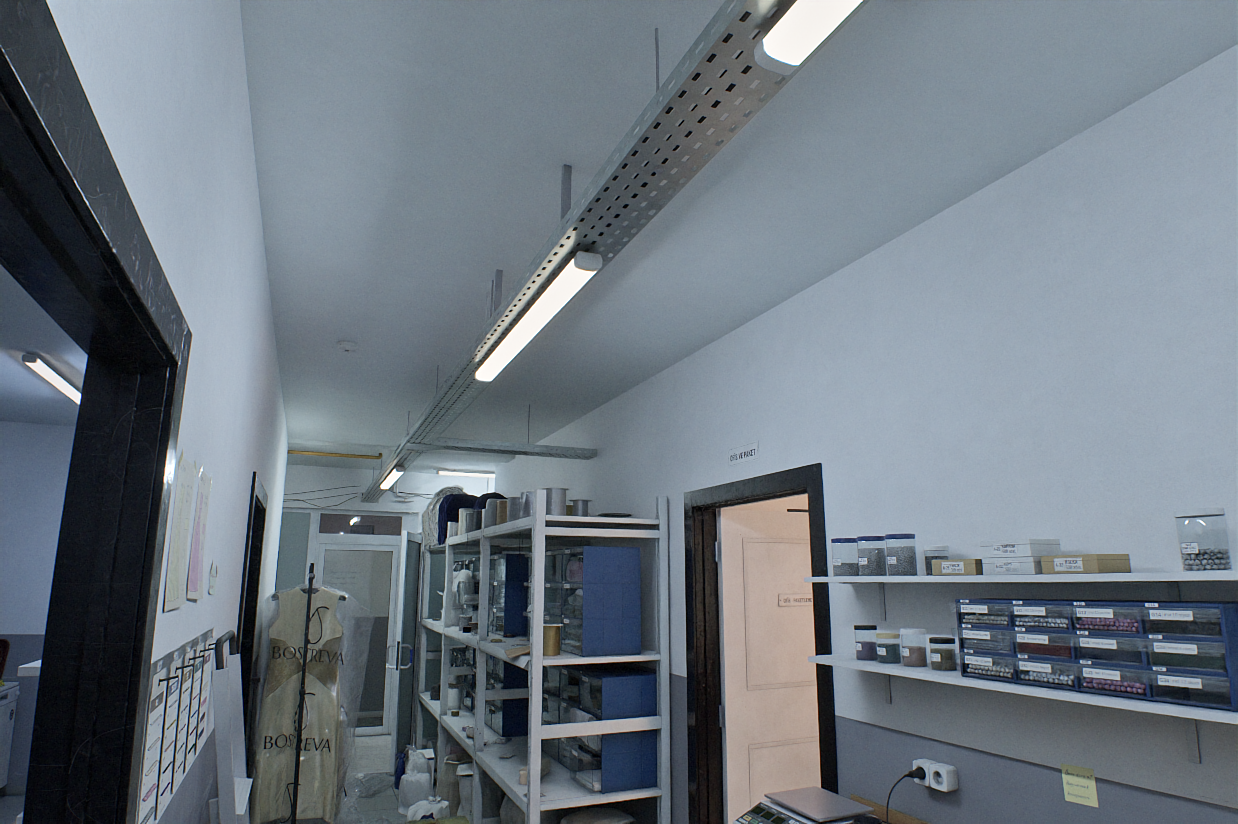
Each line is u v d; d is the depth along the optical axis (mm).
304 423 5607
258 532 3813
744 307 3185
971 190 2196
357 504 7907
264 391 3237
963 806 2042
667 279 2887
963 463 2169
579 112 1839
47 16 527
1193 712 1343
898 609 2355
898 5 1472
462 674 5633
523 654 3719
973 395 2157
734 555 3668
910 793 2227
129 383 1147
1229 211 1538
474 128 1904
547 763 3884
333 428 5796
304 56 1622
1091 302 1831
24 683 5250
